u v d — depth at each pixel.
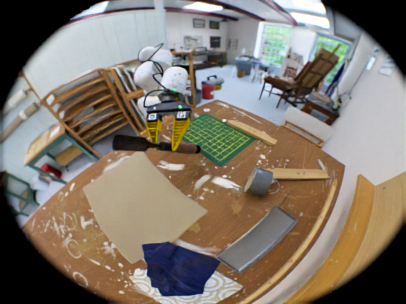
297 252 0.225
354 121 0.568
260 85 3.153
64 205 0.287
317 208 0.323
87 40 0.569
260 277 0.187
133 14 0.601
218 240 0.280
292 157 0.470
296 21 1.720
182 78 0.313
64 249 0.160
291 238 0.267
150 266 0.205
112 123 1.295
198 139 0.523
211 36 3.598
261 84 3.225
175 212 0.334
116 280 0.143
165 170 0.429
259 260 0.229
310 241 0.243
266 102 2.433
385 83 0.233
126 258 0.213
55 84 0.677
